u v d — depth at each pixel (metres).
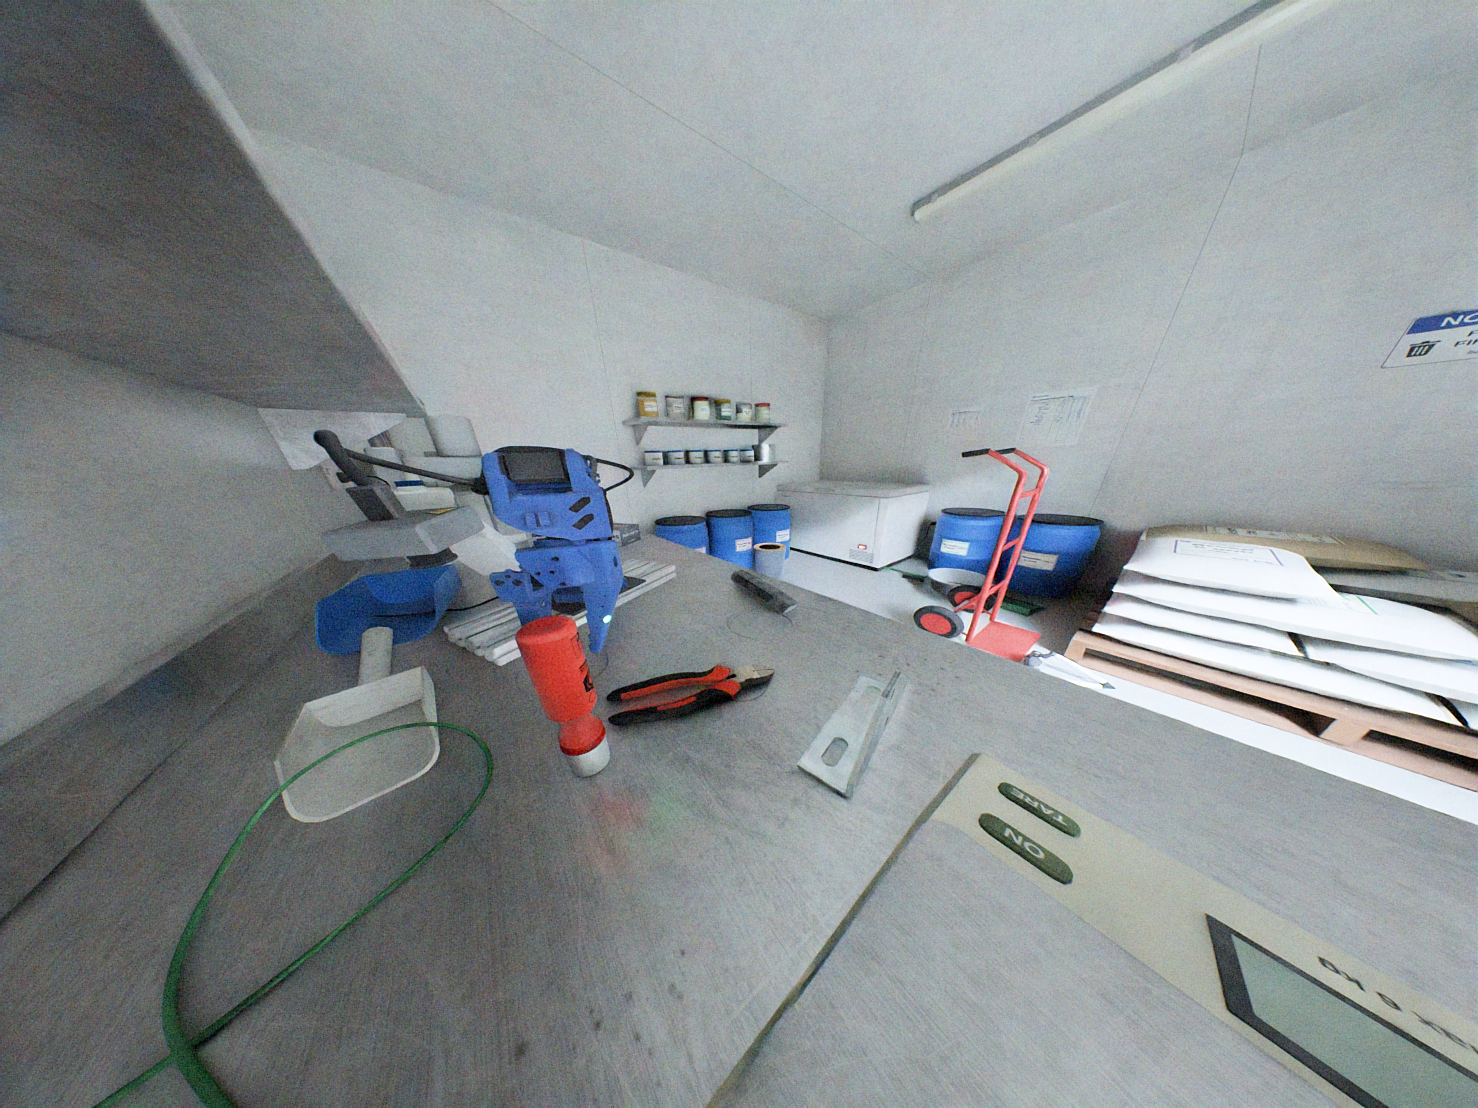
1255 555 1.191
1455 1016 0.110
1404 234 1.211
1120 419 1.844
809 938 0.148
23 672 0.216
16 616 0.222
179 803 0.219
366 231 1.350
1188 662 1.217
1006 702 0.281
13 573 0.228
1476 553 1.270
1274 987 0.109
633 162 1.327
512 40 0.934
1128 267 1.682
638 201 1.526
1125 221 1.650
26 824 0.180
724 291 2.311
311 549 0.613
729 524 2.504
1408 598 1.183
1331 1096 0.088
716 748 0.246
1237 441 1.589
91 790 0.208
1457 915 0.148
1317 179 1.294
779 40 0.955
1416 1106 0.088
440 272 1.503
